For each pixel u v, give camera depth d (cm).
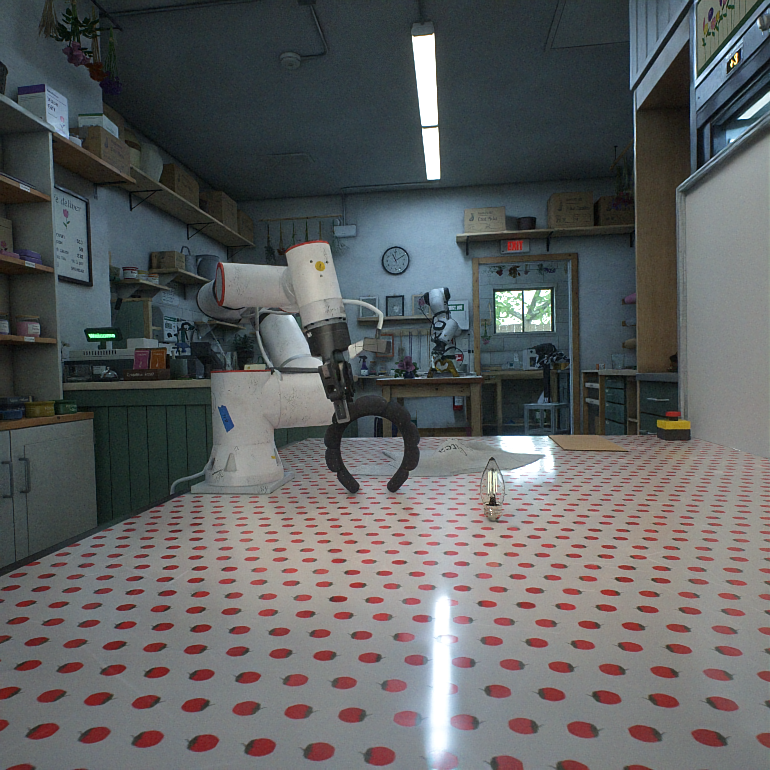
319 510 86.9
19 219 223.4
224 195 547.7
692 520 76.1
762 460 121.2
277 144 482.6
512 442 161.3
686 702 35.1
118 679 39.5
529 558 62.5
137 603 52.8
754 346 128.3
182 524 80.7
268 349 126.1
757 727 32.6
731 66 152.4
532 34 332.9
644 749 30.9
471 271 606.7
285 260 631.7
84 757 31.5
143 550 69.0
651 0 211.0
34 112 230.4
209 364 240.3
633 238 585.0
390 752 31.2
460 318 598.3
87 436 220.3
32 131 220.9
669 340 231.9
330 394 92.9
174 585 57.1
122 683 39.0
